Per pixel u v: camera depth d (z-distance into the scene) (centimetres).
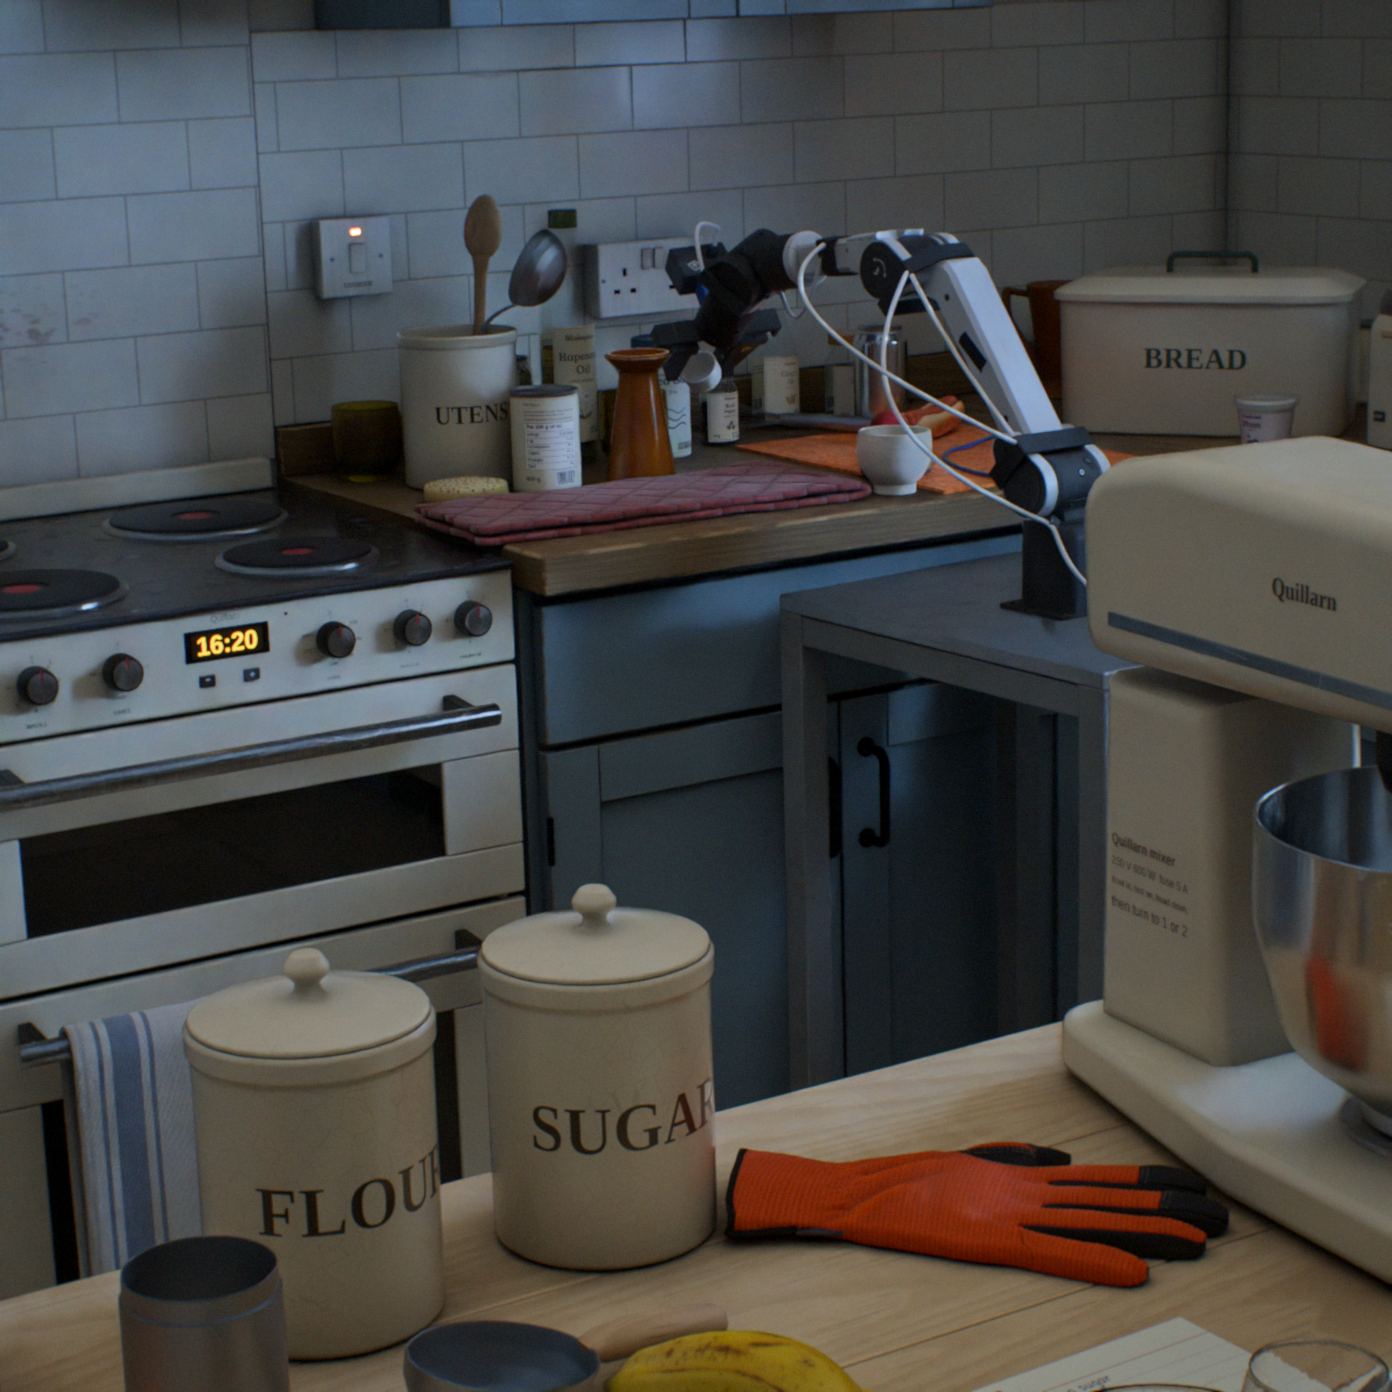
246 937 280.0
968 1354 129.6
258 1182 128.7
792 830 302.9
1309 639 139.3
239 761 269.4
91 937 271.5
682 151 356.8
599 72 348.7
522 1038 137.0
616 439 321.2
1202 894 151.1
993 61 379.0
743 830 309.3
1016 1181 143.6
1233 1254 138.8
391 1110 129.3
